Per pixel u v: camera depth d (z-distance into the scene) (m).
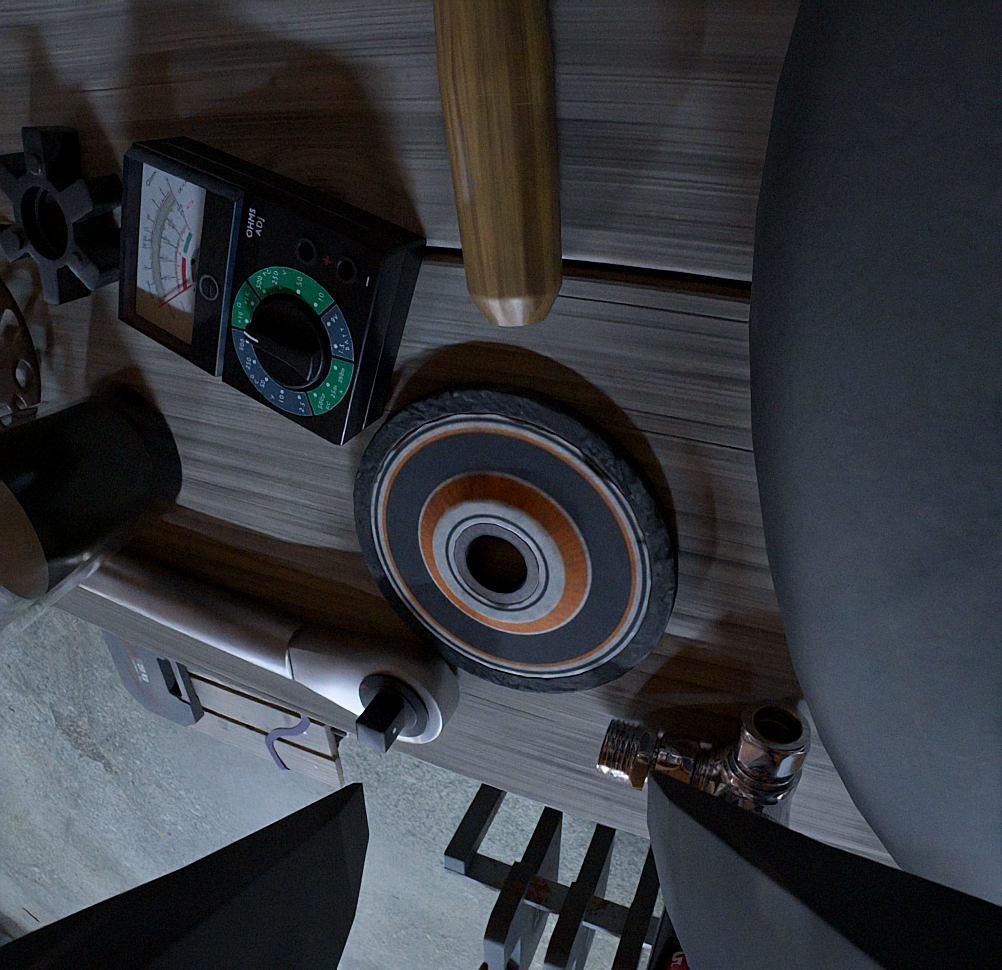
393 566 0.260
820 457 0.109
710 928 0.081
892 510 0.101
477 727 0.293
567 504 0.219
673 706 0.247
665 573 0.216
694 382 0.193
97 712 2.539
